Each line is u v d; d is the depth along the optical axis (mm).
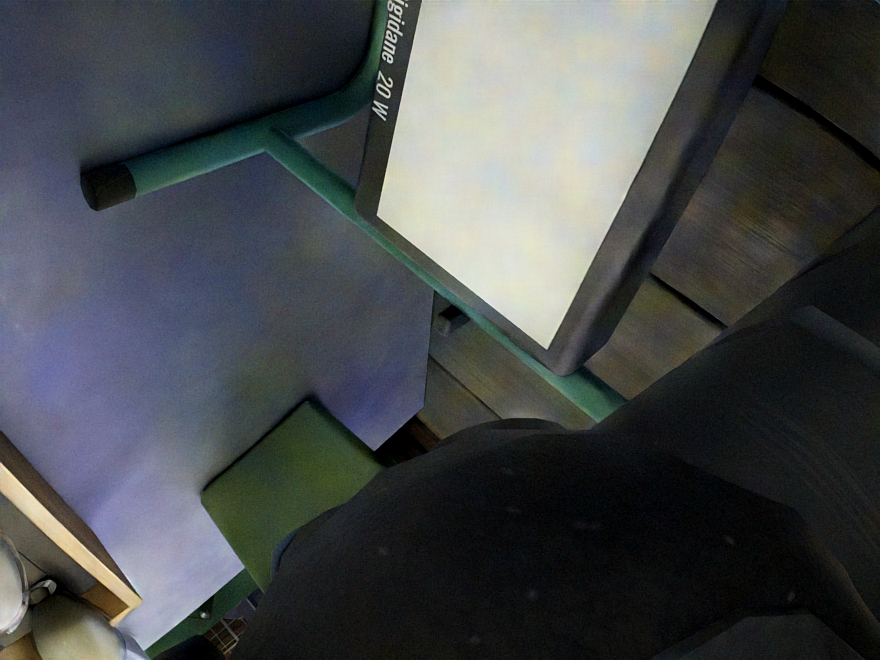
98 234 310
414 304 614
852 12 234
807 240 318
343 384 606
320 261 458
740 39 153
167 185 303
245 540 501
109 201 283
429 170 238
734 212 344
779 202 320
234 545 503
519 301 232
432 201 243
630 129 180
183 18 276
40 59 241
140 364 387
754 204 332
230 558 660
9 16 222
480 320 269
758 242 343
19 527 330
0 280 285
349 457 530
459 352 668
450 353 684
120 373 379
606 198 193
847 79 256
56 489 397
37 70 243
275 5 305
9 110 244
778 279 345
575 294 214
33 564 358
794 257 330
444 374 723
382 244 295
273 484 524
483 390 676
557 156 199
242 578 1057
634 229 192
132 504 470
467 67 209
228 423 500
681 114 169
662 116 172
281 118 336
